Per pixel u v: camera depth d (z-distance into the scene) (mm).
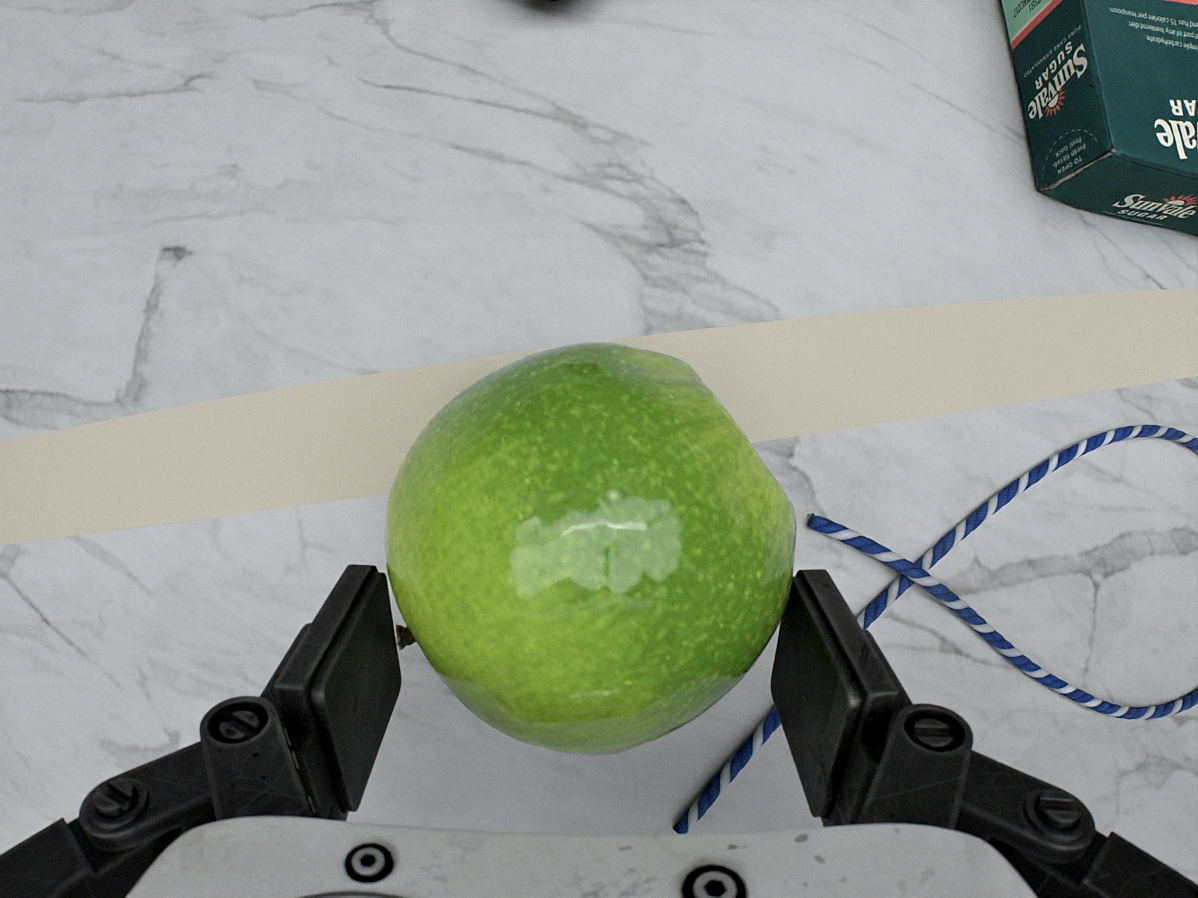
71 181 181
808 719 111
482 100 188
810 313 186
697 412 109
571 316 183
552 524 98
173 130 184
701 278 185
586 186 186
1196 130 157
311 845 61
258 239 181
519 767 171
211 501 173
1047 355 188
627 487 99
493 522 100
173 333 178
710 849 63
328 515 175
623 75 191
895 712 98
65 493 171
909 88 195
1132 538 184
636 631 98
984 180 193
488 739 171
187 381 176
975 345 187
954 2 201
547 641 98
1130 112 156
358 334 180
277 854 59
